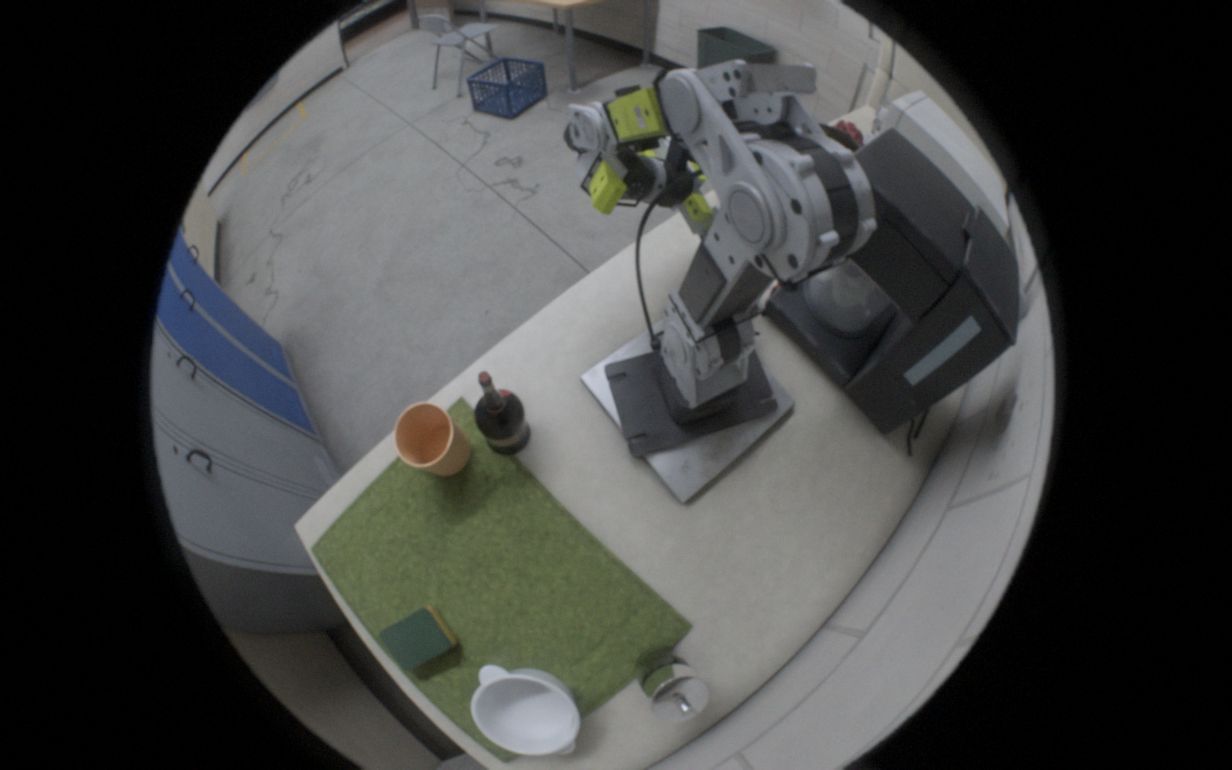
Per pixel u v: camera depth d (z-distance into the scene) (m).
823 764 0.177
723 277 0.304
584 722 0.439
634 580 0.509
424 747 0.969
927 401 0.439
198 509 0.467
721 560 0.518
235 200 2.245
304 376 1.609
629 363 0.589
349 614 0.486
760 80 0.172
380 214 1.924
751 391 0.572
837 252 0.218
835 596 0.488
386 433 1.515
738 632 0.481
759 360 0.588
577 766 0.406
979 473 0.375
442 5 2.525
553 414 0.592
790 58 1.609
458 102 2.288
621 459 0.569
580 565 0.517
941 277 0.322
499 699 0.440
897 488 0.537
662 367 0.526
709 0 1.582
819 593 0.492
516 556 0.522
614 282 0.665
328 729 0.592
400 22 3.627
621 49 2.485
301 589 0.795
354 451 1.490
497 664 0.468
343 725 0.705
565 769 0.403
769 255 0.240
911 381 0.448
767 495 0.546
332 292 1.760
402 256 1.809
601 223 1.833
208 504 0.524
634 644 0.478
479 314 1.683
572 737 0.376
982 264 0.284
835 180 0.191
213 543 0.463
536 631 0.486
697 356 0.427
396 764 0.708
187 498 0.434
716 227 0.282
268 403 1.157
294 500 0.963
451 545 0.526
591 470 0.565
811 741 0.243
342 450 1.491
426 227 1.866
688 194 0.508
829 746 0.208
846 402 0.589
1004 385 0.423
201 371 0.755
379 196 1.978
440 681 0.453
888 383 0.491
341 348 1.650
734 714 0.426
